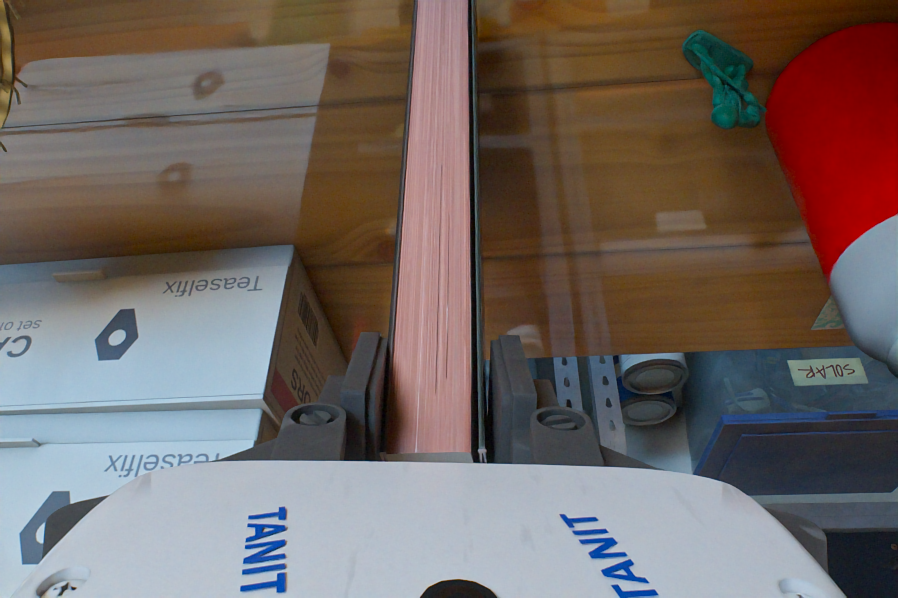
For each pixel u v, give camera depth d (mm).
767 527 90
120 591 74
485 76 321
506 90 327
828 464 1140
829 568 881
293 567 76
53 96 333
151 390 361
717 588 76
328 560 77
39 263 434
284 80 324
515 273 437
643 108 334
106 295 405
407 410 161
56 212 398
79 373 373
